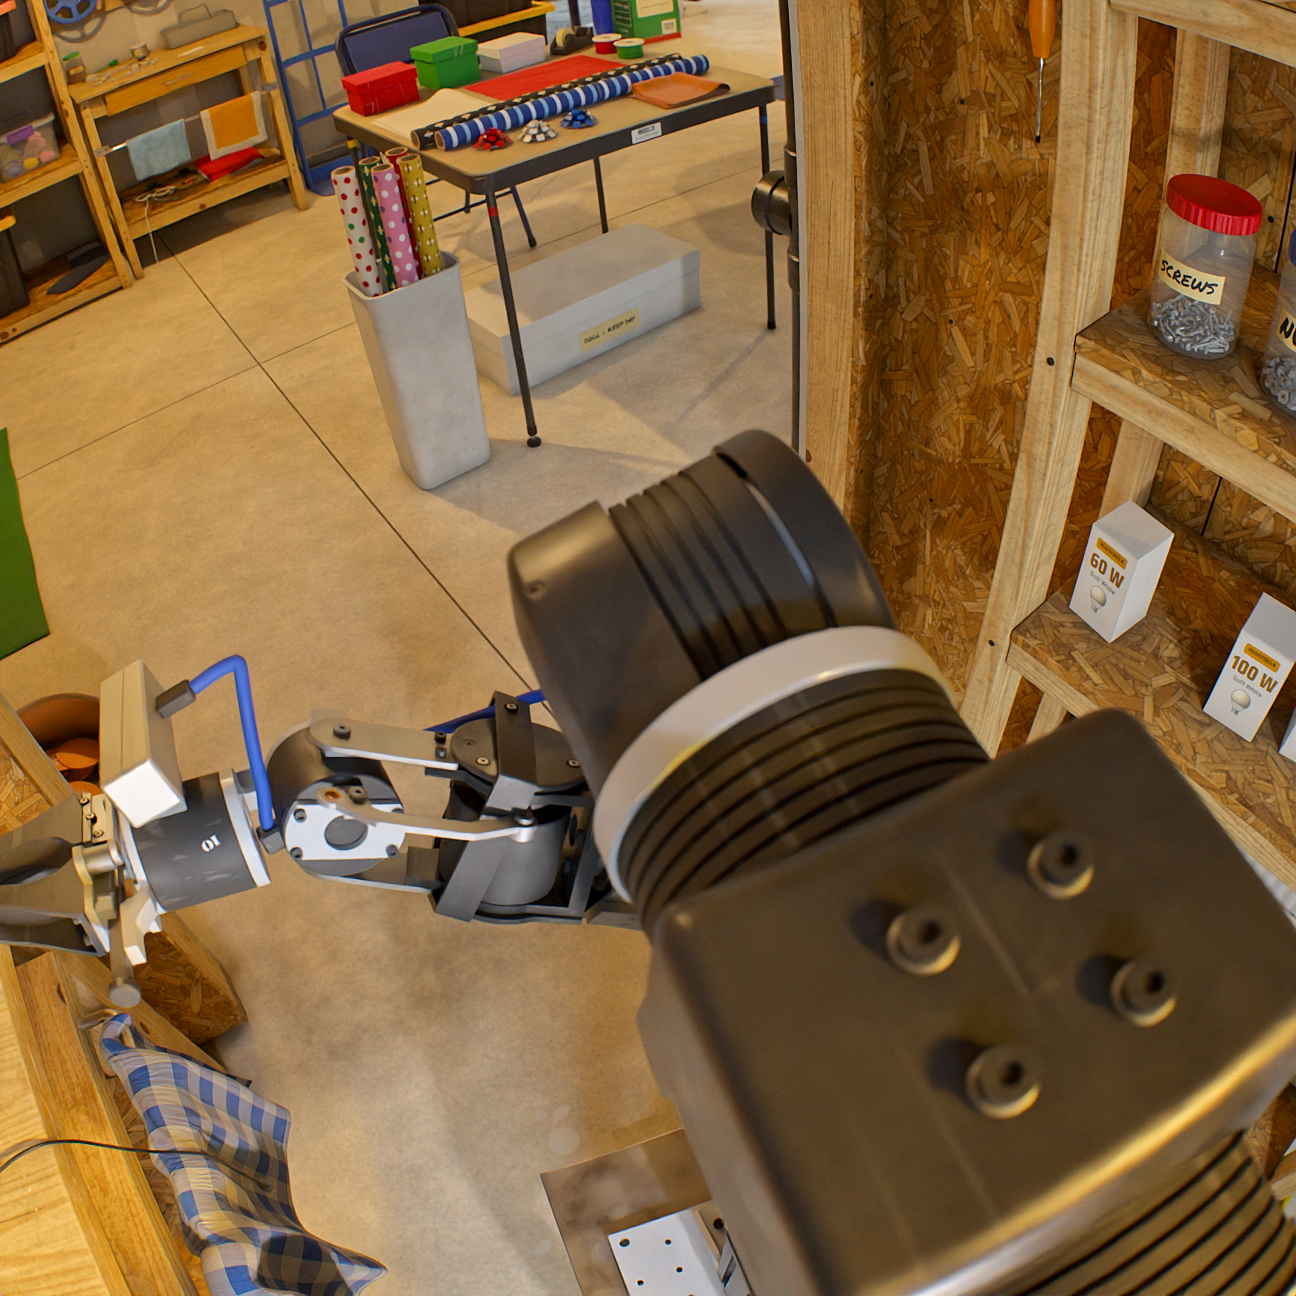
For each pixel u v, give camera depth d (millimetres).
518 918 419
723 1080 135
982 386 1190
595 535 268
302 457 2506
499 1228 1034
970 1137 114
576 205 3528
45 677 1991
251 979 1388
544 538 280
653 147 3924
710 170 3644
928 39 1004
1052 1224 100
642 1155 726
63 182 3777
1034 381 755
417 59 2521
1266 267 745
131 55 3669
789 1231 112
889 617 246
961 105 1012
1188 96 690
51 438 2813
